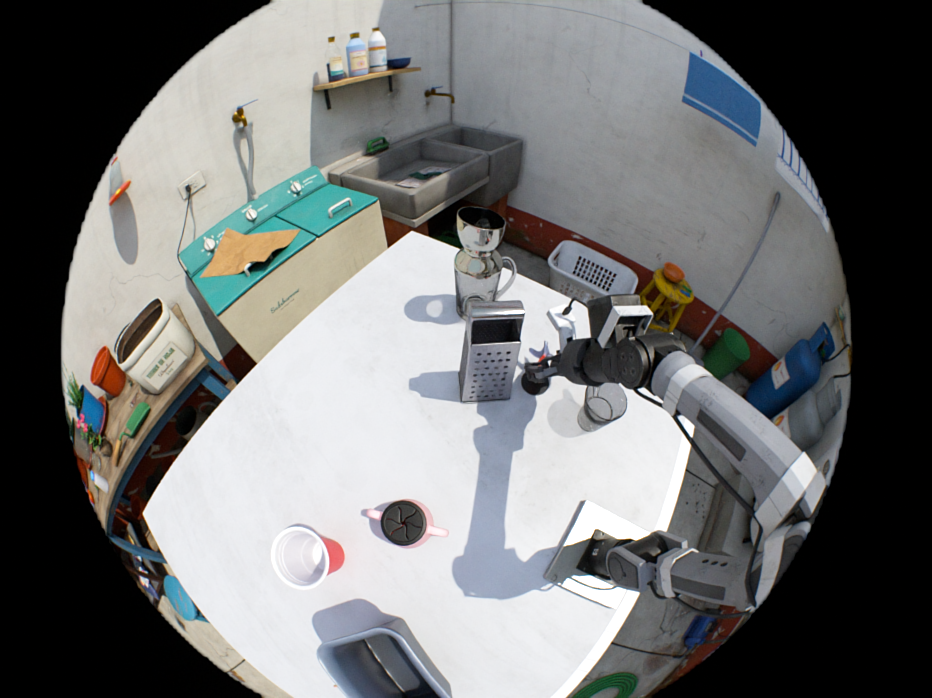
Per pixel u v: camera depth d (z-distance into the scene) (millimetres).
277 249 907
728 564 150
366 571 405
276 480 484
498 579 403
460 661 316
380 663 303
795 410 827
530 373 495
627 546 304
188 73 347
